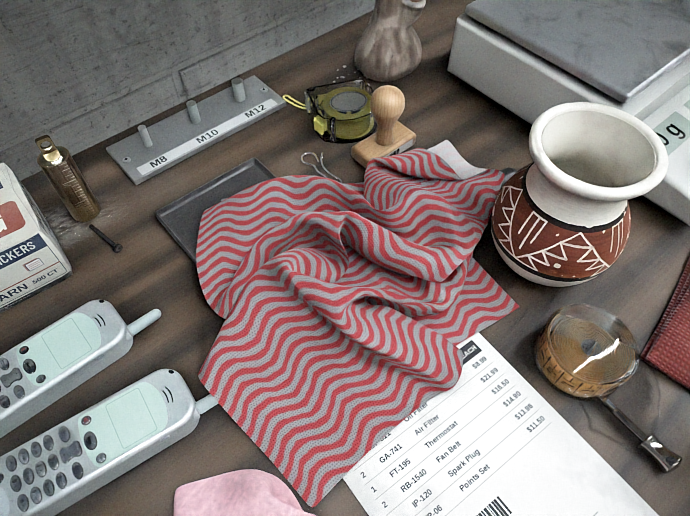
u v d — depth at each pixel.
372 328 0.367
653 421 0.380
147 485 0.354
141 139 0.536
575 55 0.478
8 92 0.458
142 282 0.446
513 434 0.373
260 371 0.377
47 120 0.497
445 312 0.426
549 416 0.380
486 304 0.432
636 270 0.454
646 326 0.423
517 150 0.536
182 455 0.366
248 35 0.592
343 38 0.646
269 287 0.383
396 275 0.431
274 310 0.384
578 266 0.389
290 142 0.542
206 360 0.377
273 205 0.456
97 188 0.506
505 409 0.383
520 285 0.445
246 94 0.576
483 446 0.368
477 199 0.469
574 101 0.484
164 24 0.513
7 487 0.332
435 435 0.372
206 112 0.559
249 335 0.377
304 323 0.389
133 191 0.504
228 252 0.437
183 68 0.563
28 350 0.385
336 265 0.409
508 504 0.347
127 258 0.460
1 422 0.360
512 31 0.501
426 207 0.425
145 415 0.358
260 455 0.366
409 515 0.343
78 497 0.343
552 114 0.377
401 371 0.391
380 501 0.348
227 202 0.466
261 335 0.379
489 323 0.422
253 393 0.377
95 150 0.535
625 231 0.391
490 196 0.475
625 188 0.336
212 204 0.491
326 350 0.395
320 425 0.375
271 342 0.381
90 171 0.519
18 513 0.323
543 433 0.373
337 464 0.360
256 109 0.562
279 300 0.384
